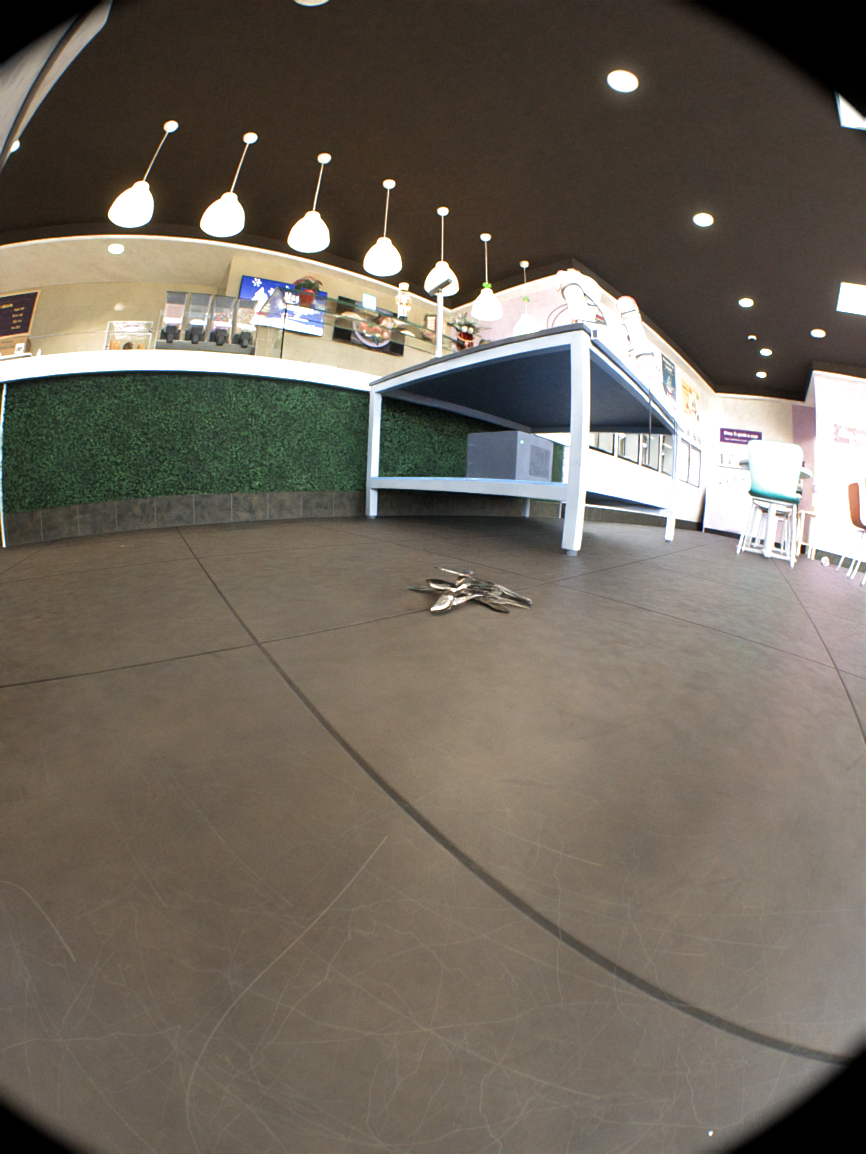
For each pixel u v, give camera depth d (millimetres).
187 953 85
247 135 1108
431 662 381
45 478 1149
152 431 1420
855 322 1146
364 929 114
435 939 110
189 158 1184
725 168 693
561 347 1034
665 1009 53
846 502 2524
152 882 114
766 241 1135
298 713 278
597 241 2238
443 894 134
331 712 284
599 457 3640
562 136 1072
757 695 277
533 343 1099
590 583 767
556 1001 74
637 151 964
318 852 155
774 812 133
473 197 1987
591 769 216
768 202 729
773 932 60
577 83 550
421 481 1690
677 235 1702
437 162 1583
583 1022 61
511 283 3308
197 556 881
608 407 1798
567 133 1029
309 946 103
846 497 2511
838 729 182
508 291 3364
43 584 560
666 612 572
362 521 1916
